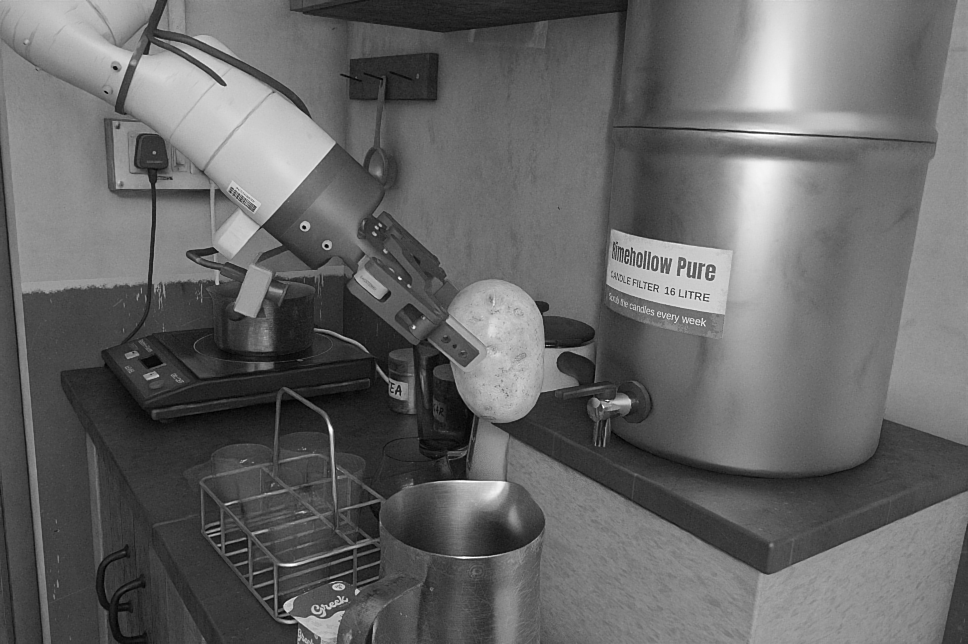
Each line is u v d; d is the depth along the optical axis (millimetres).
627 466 583
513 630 503
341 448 1102
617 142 614
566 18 1028
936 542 642
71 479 1423
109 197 1357
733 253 536
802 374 547
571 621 665
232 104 493
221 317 1275
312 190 510
